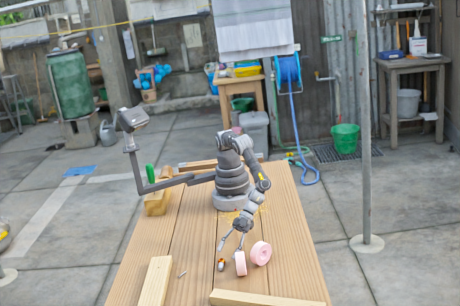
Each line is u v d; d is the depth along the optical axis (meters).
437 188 2.988
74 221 3.306
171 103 6.133
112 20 5.403
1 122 6.473
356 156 4.146
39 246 2.989
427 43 3.811
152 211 1.599
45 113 7.092
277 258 1.247
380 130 4.051
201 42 6.659
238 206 1.549
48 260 2.794
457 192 2.885
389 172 3.357
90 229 3.148
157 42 6.669
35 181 4.276
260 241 1.227
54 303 2.339
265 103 4.743
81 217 3.358
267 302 1.031
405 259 2.294
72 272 2.627
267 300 1.038
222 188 1.554
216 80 4.049
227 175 1.537
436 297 1.966
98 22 5.103
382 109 3.946
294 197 1.595
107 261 2.706
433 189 2.984
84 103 4.977
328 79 3.898
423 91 3.920
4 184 4.317
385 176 3.302
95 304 2.305
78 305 2.303
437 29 3.756
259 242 1.220
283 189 1.671
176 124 5.540
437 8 3.686
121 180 3.988
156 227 1.522
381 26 3.744
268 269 1.203
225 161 1.531
